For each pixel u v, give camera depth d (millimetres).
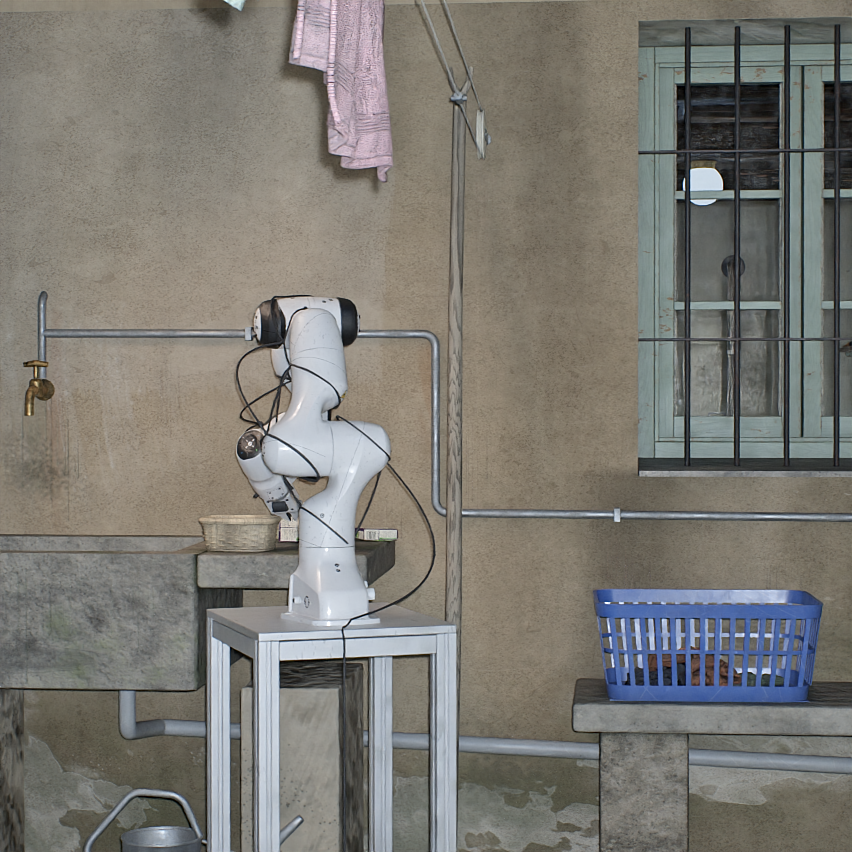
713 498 4701
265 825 3604
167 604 4260
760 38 4944
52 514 4857
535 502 4742
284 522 4585
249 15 4793
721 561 4701
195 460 4820
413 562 4772
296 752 4298
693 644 4656
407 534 4773
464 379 4754
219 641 3980
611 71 4711
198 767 4830
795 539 4684
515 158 4735
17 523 4865
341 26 2109
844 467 4742
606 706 4334
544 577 4742
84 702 4855
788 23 4744
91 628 4277
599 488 4727
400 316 4767
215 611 3955
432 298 4759
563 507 4736
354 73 2146
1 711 4613
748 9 4677
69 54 4837
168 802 4838
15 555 4291
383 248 4769
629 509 4721
